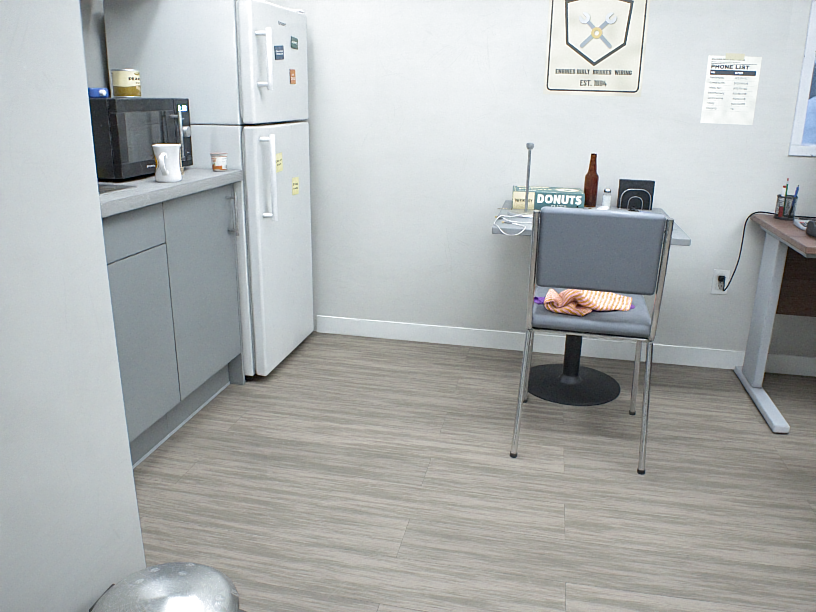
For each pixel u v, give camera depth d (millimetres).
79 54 1047
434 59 2977
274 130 2700
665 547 1837
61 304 1057
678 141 2863
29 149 962
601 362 3148
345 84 3092
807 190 2808
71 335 1086
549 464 2260
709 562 1775
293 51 2823
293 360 3108
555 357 3200
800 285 2762
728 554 1807
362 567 1746
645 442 2195
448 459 2282
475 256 3200
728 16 2682
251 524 1912
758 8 2650
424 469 2218
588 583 1697
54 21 986
